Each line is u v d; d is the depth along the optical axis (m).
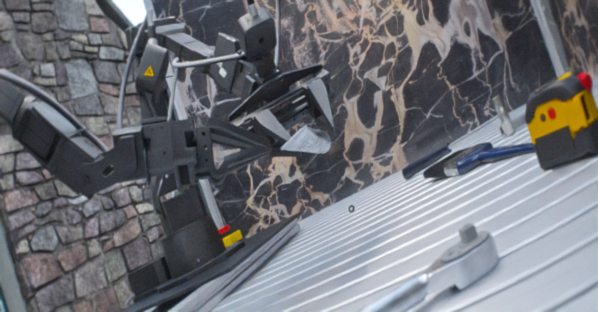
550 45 1.041
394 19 1.178
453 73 1.147
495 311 0.235
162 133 0.492
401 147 1.210
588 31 0.758
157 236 4.278
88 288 3.314
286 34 1.273
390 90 1.202
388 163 1.225
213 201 1.392
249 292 0.671
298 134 0.480
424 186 0.763
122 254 3.795
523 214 0.354
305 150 0.520
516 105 1.104
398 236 0.531
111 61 4.461
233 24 1.319
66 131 0.460
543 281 0.231
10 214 2.808
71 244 3.303
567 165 0.402
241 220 1.377
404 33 1.174
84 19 4.184
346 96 1.240
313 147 0.524
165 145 0.491
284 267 0.725
